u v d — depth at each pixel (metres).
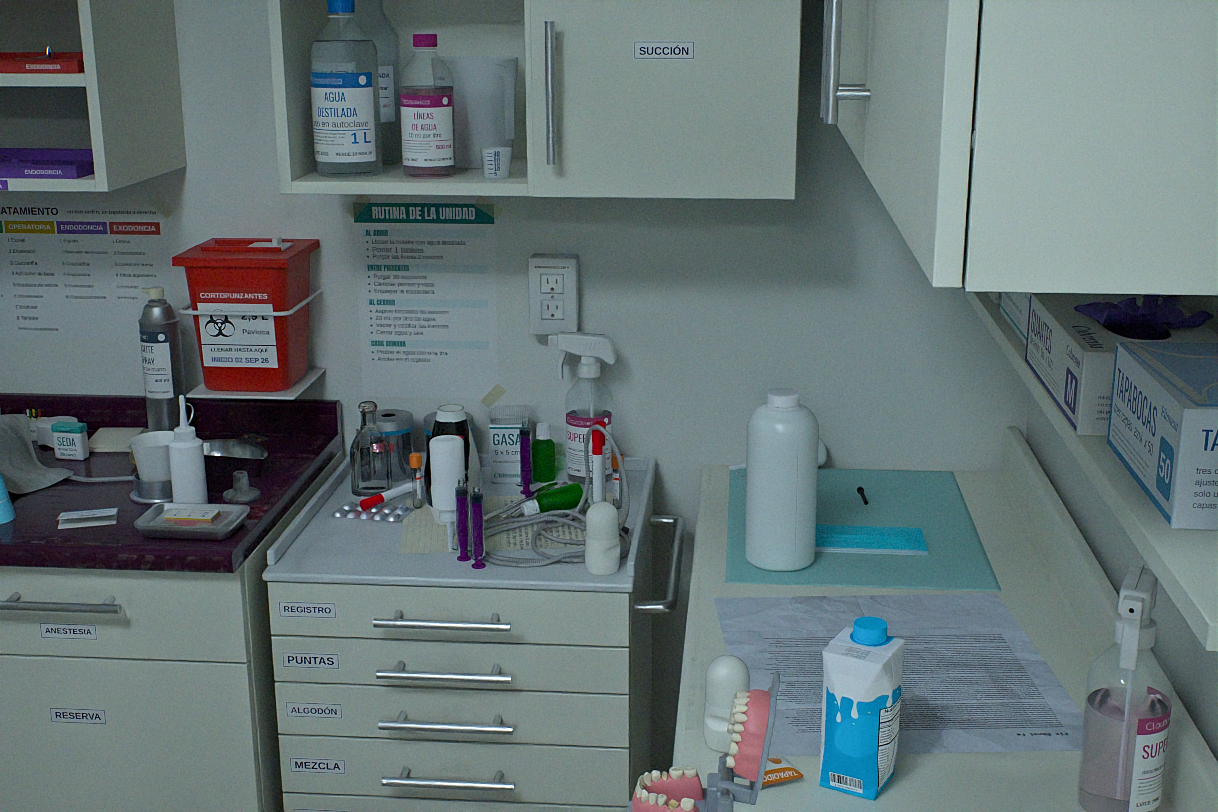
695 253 2.167
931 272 0.815
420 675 1.841
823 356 2.193
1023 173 0.787
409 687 1.891
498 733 1.854
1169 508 1.008
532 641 1.856
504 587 1.835
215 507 1.894
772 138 1.817
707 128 1.820
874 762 1.313
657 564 2.307
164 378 2.167
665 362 2.216
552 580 1.833
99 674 1.880
